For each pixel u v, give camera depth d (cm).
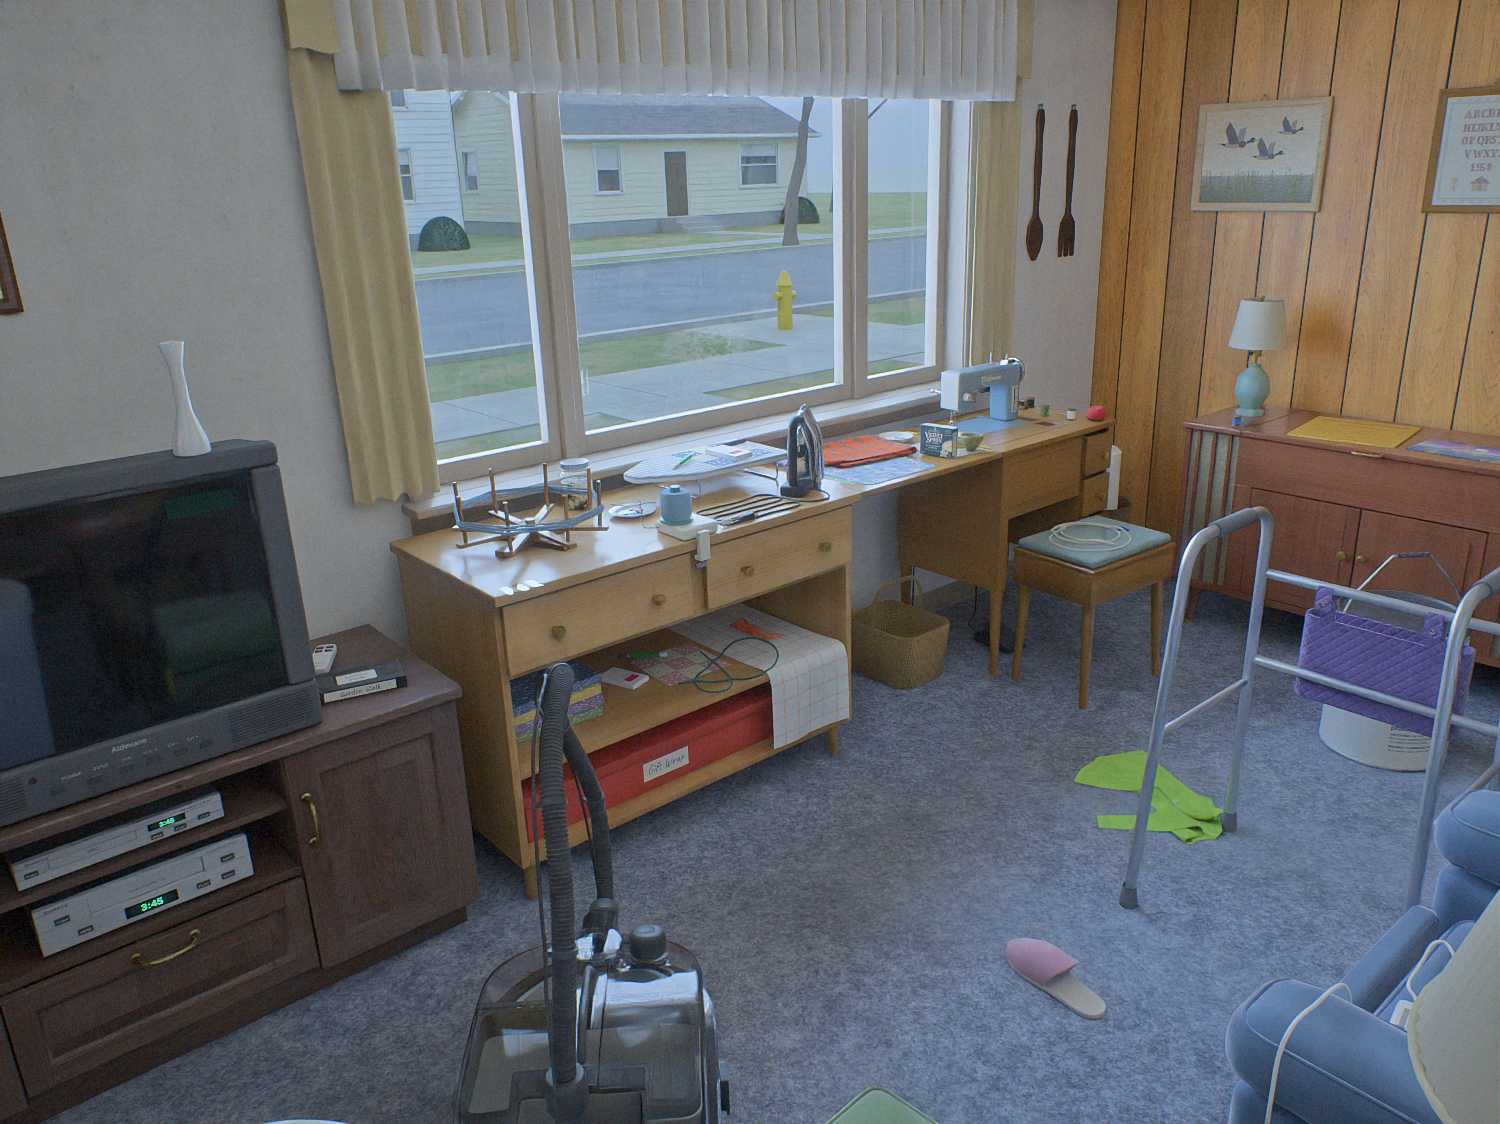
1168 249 422.7
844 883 266.6
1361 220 369.8
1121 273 439.5
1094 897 258.7
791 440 290.6
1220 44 390.7
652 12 278.7
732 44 298.5
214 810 213.5
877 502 391.8
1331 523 355.4
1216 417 389.5
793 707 301.3
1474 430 359.2
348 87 238.4
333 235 246.5
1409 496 336.4
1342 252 376.5
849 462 333.6
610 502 295.9
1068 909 254.9
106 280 225.2
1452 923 182.9
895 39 332.5
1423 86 347.6
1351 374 383.5
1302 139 377.0
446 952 247.2
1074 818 289.8
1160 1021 221.1
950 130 384.7
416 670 243.7
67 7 210.9
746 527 273.7
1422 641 243.0
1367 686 247.3
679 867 274.6
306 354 253.9
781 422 351.6
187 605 199.3
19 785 187.7
